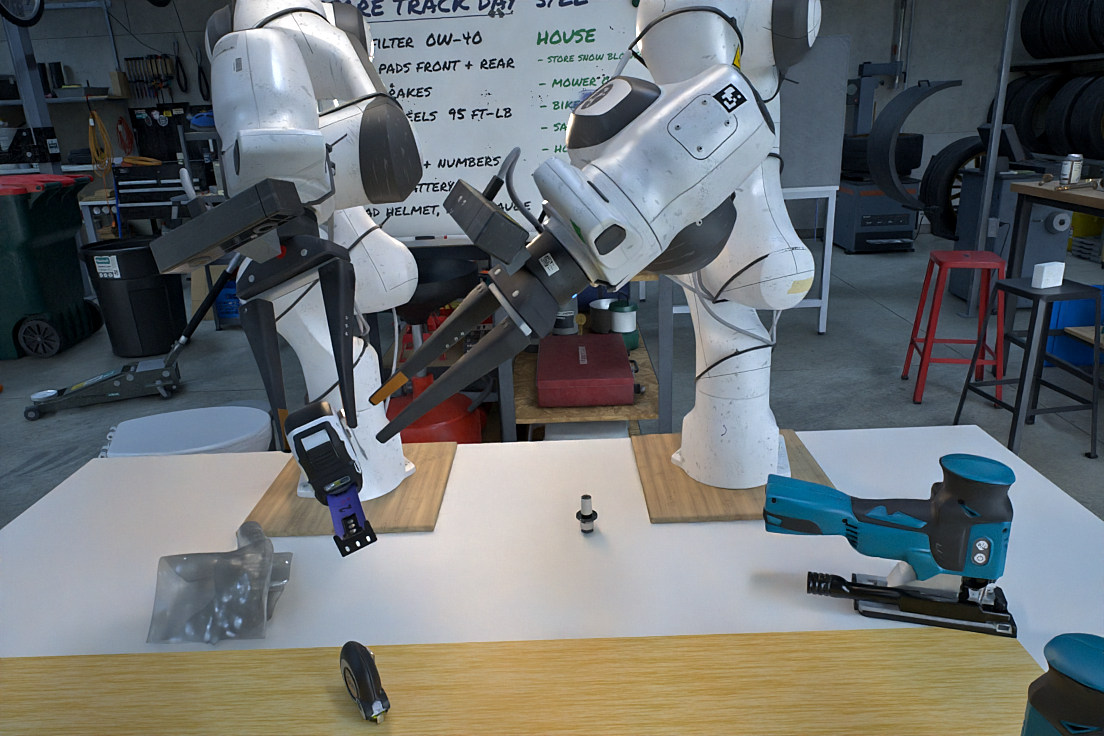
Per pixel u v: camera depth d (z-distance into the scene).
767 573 0.965
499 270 0.601
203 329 5.357
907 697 0.756
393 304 1.133
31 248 4.666
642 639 0.855
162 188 6.884
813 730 0.722
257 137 0.572
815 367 4.064
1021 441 3.118
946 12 6.979
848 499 0.883
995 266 3.306
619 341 2.519
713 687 0.781
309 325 1.081
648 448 1.301
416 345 2.330
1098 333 2.828
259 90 0.636
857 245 6.765
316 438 0.564
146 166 6.872
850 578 0.948
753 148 0.551
